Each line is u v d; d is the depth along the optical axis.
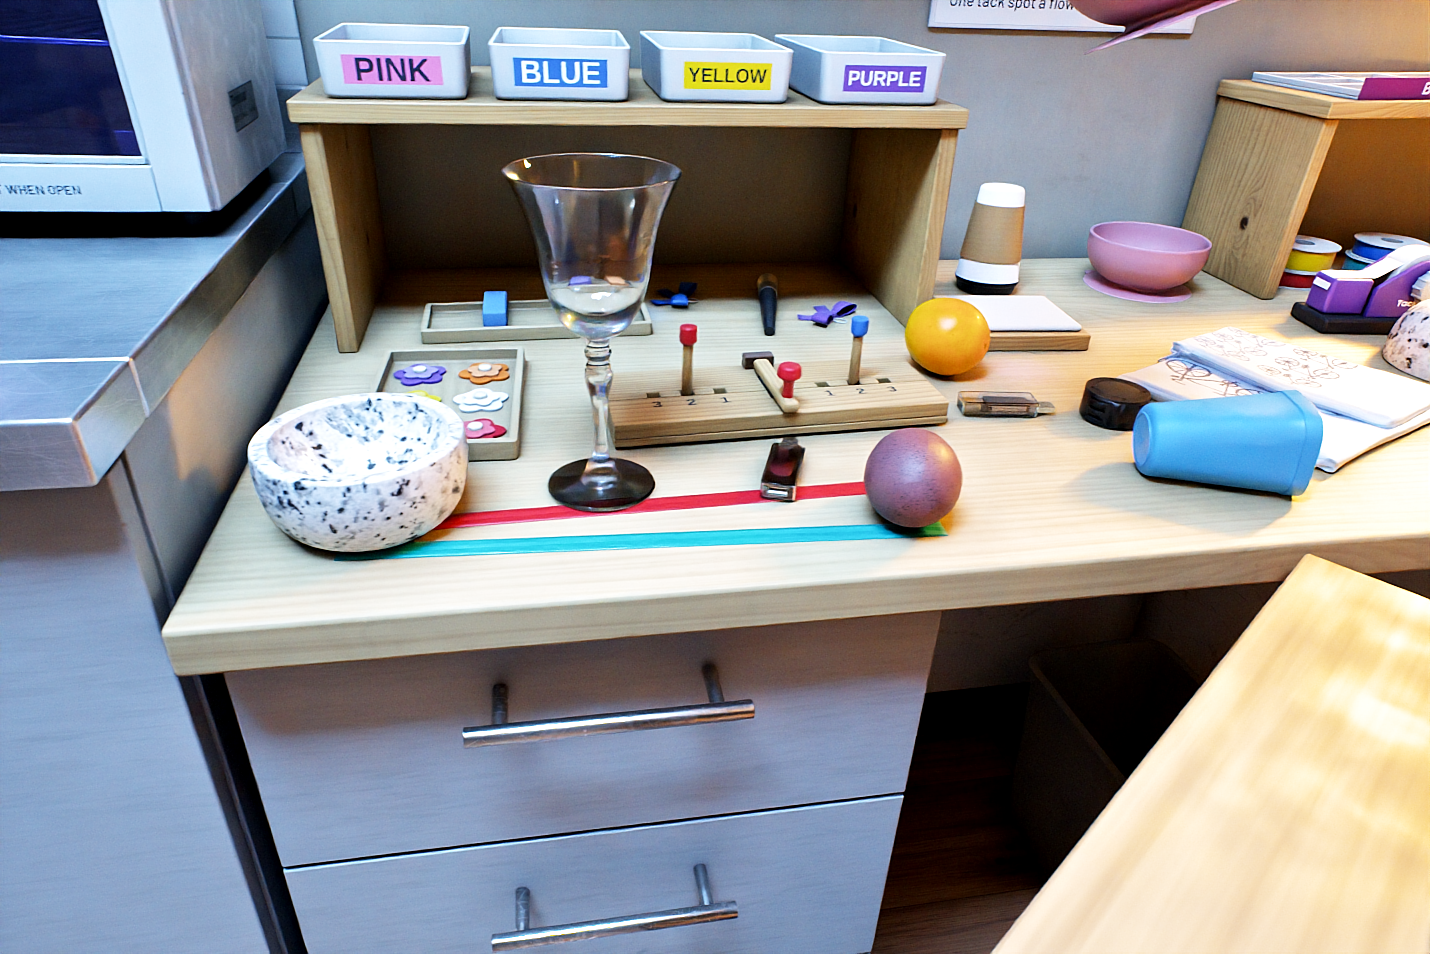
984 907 1.229
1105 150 1.057
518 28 0.816
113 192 0.612
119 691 0.505
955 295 0.973
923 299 0.851
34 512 0.445
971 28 0.963
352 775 0.579
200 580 0.504
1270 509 0.614
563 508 0.581
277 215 0.744
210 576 0.508
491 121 0.704
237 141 0.687
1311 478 0.653
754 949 0.750
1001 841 1.321
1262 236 0.992
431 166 0.938
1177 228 1.031
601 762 0.611
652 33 0.835
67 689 0.498
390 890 0.638
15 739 0.508
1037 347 0.841
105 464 0.431
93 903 0.580
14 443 0.405
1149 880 0.321
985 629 1.375
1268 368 0.794
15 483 0.415
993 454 0.666
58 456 0.412
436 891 0.647
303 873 0.615
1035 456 0.666
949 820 1.350
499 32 0.784
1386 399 0.741
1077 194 1.078
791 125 0.746
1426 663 0.428
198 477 0.549
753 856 0.689
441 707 0.564
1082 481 0.637
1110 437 0.697
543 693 0.572
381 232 0.937
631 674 0.577
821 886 0.723
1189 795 0.354
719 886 0.700
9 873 0.556
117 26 0.567
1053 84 1.008
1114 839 0.335
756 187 1.008
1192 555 0.569
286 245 0.774
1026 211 1.078
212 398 0.580
